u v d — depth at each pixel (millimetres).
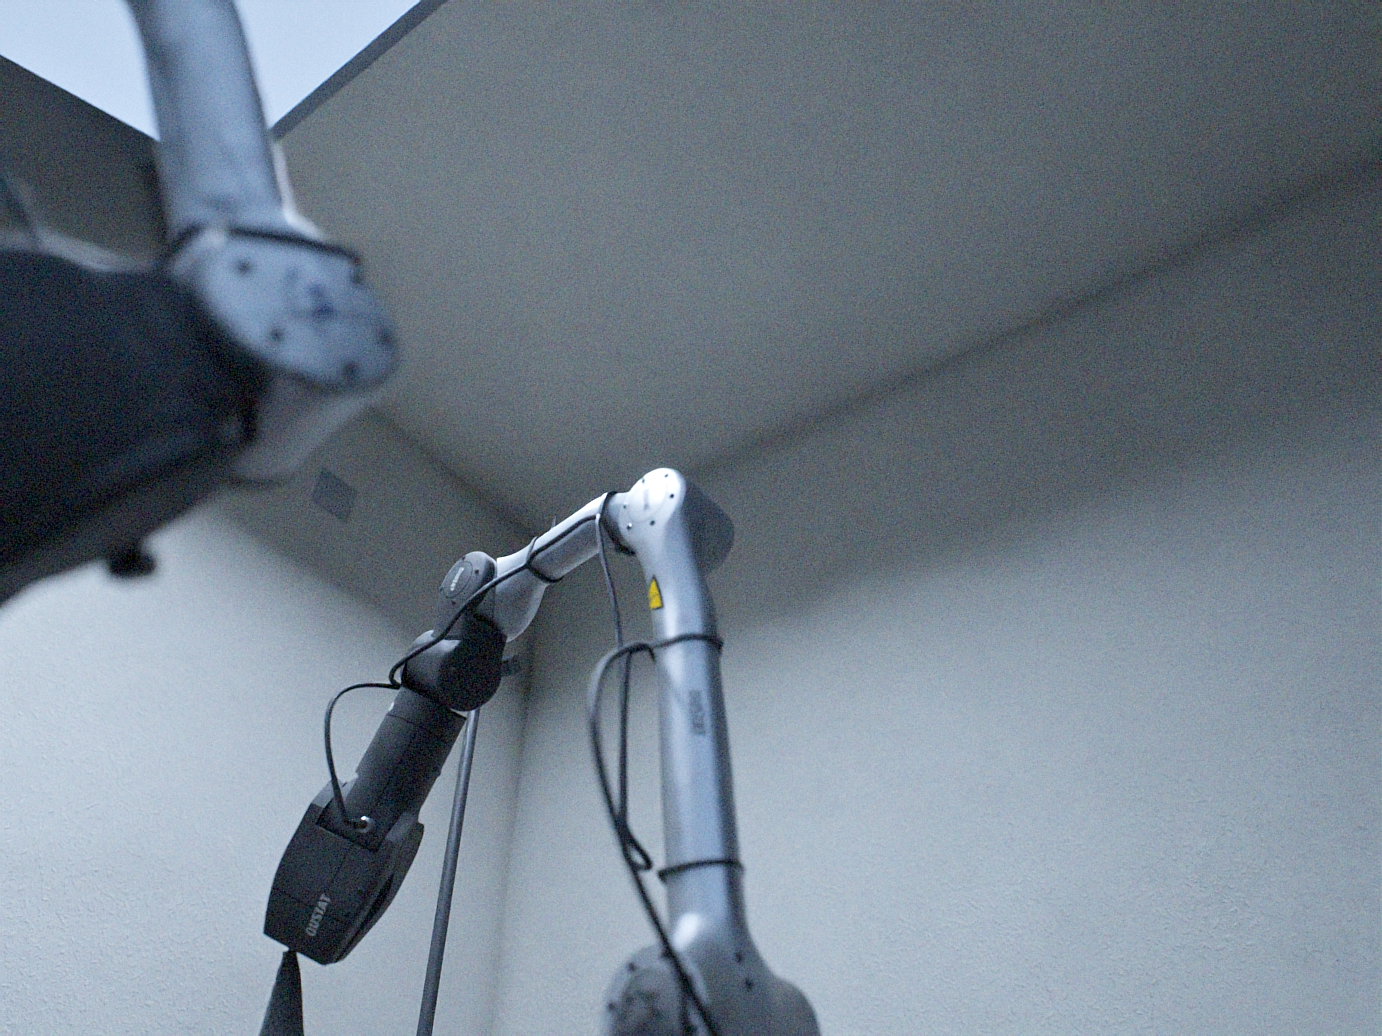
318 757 1593
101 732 1281
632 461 2281
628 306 1903
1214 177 1707
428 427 2163
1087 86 1563
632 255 1805
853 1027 1340
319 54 1737
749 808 1663
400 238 1756
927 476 1884
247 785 1451
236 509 1643
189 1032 1229
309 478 1835
